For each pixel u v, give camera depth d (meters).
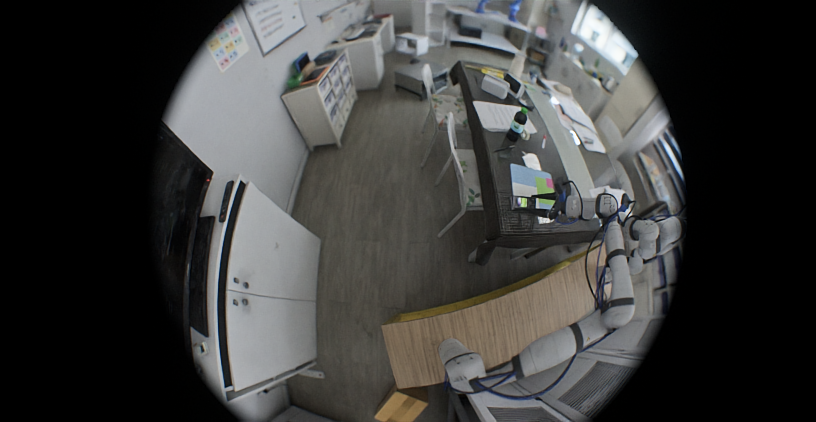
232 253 0.511
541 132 0.925
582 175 0.818
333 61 1.251
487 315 0.681
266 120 1.024
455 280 1.326
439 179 1.499
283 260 0.903
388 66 2.445
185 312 0.254
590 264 0.726
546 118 0.984
